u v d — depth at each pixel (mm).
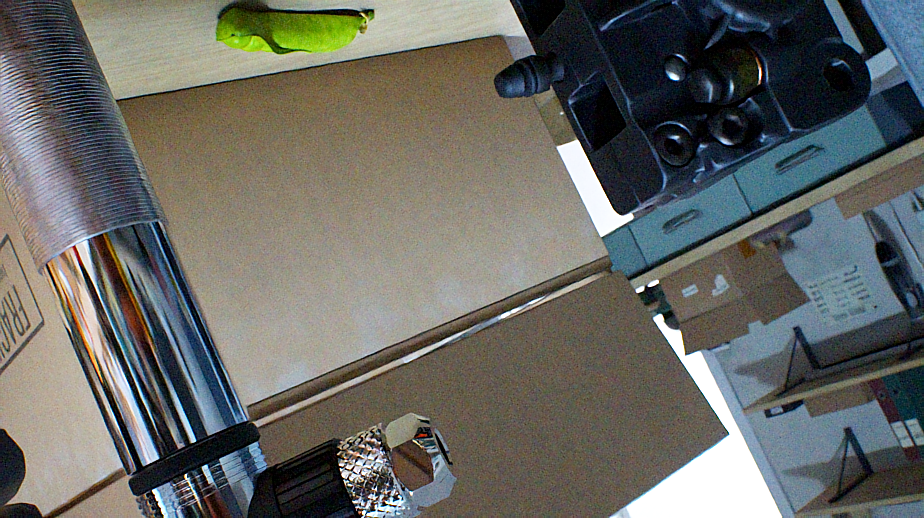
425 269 389
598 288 435
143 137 341
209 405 194
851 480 3179
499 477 360
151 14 295
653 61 308
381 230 384
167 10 297
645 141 301
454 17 414
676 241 2674
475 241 409
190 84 357
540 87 323
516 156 440
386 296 374
